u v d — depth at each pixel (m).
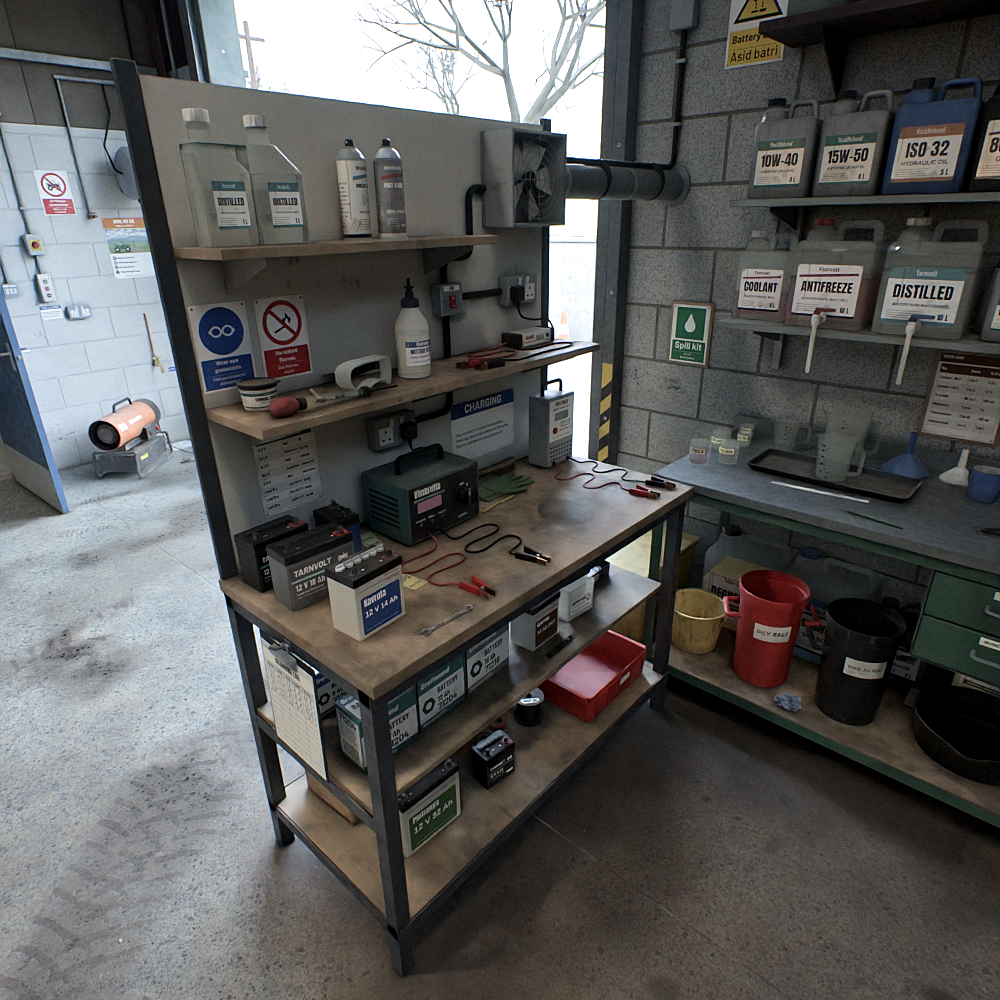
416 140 1.693
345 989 1.584
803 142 1.994
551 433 2.214
